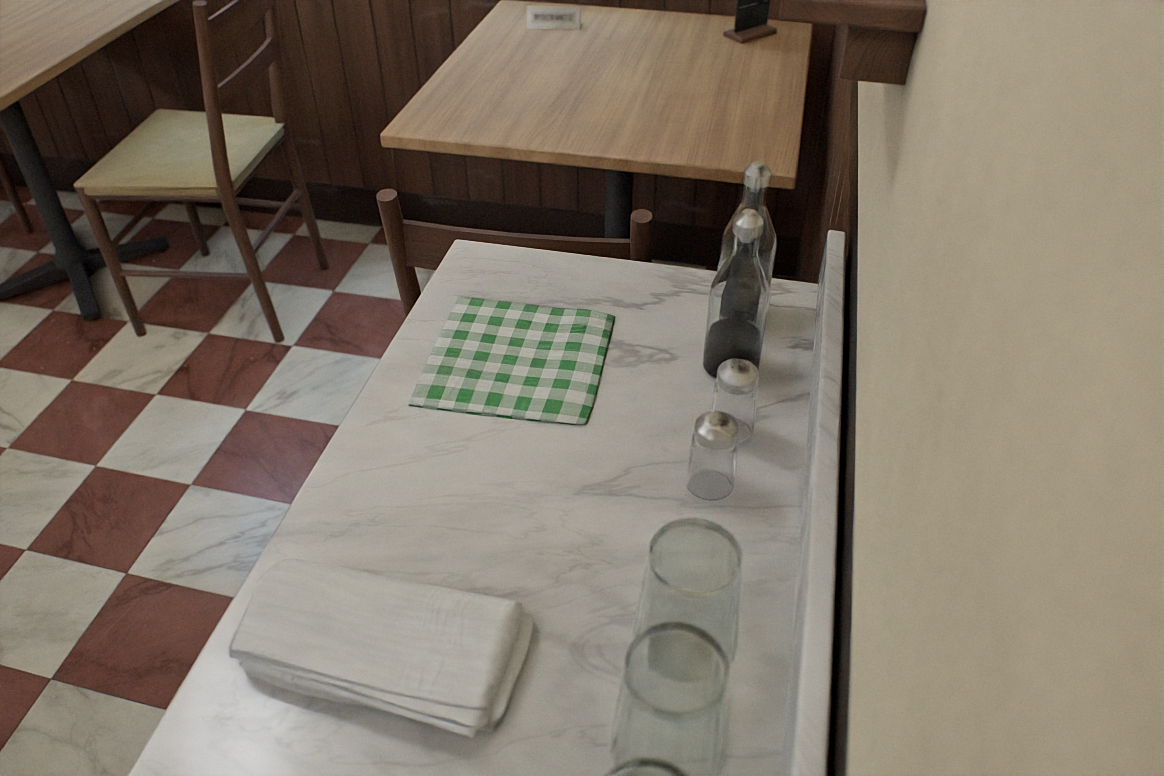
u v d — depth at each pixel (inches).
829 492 26.76
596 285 39.50
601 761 23.49
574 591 27.54
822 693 21.87
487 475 31.17
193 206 101.75
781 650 25.92
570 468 31.38
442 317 37.89
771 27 78.73
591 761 23.49
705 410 33.50
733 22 80.97
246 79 80.85
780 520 29.54
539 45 77.08
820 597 23.98
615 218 80.71
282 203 98.88
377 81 97.43
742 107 67.48
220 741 23.91
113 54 102.63
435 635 25.02
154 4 87.84
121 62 103.11
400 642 24.98
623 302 38.56
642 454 31.85
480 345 36.18
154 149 87.94
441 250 48.88
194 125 91.69
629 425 32.95
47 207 96.19
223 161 80.01
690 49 76.14
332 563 28.39
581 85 70.67
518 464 31.54
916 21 24.27
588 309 38.21
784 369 35.20
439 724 23.38
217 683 25.22
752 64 73.66
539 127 65.18
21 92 73.62
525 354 35.77
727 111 66.96
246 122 91.91
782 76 71.81
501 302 38.29
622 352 36.06
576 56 75.14
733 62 73.98
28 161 92.54
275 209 112.21
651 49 76.18
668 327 37.24
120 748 60.42
